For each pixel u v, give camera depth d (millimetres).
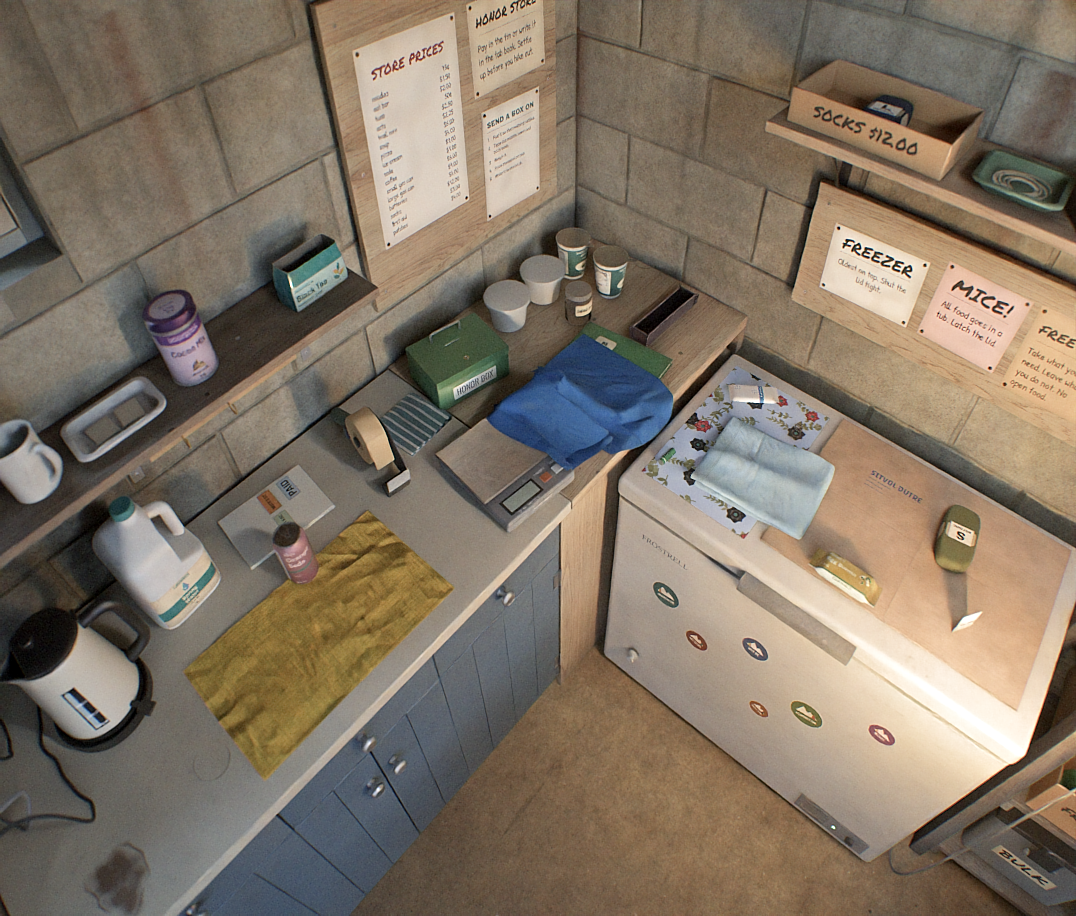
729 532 1455
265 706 1182
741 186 1624
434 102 1401
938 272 1368
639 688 2130
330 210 1385
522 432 1512
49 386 1083
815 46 1318
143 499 1332
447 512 1443
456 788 1835
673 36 1519
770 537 1438
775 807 1889
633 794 1929
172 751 1132
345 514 1444
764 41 1384
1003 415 1464
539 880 1792
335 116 1247
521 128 1644
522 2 1451
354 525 1425
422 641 1261
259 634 1270
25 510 994
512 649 1669
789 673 1513
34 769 1108
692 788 1933
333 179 1348
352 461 1535
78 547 1259
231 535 1405
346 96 1235
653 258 1949
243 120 1142
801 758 1679
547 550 1553
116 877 1003
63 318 1053
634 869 1803
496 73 1495
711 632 1647
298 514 1436
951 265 1339
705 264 1831
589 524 1683
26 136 897
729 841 1838
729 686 1730
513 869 1811
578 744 2026
